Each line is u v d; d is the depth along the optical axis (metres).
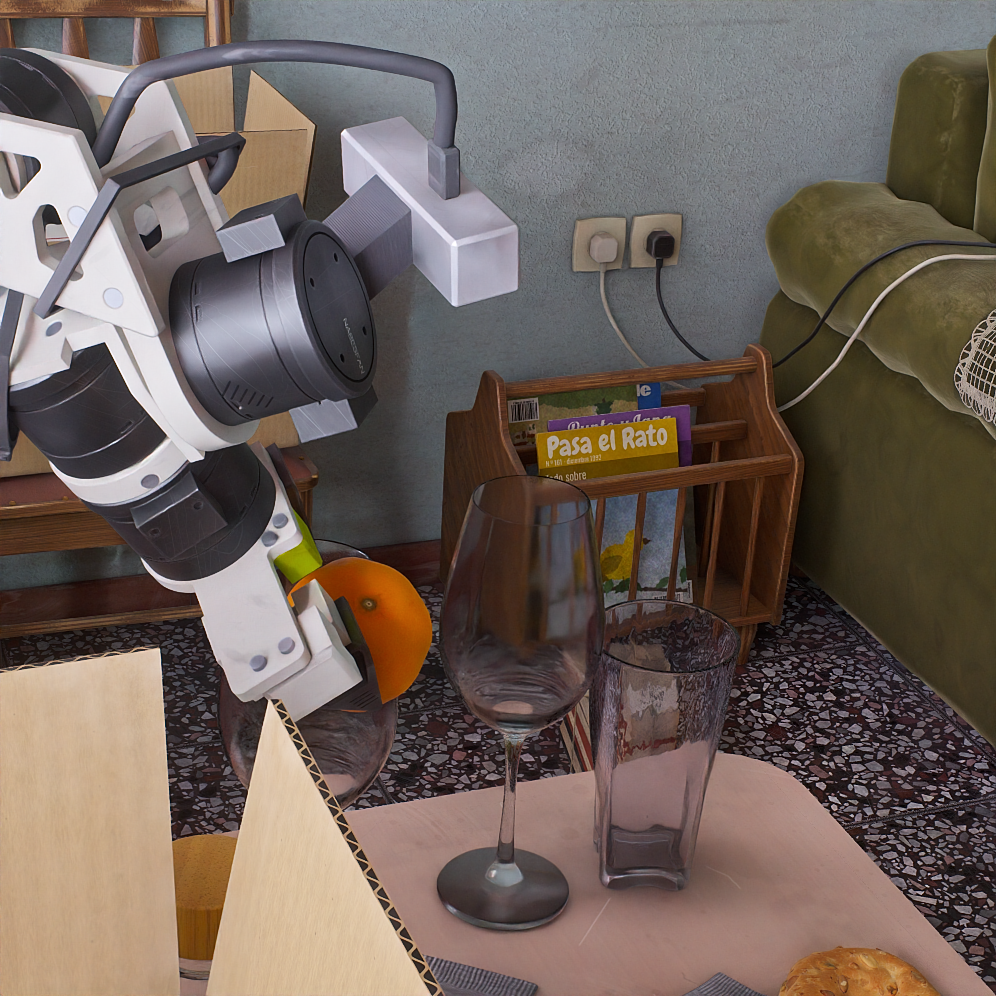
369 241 0.638
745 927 0.998
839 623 2.879
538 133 2.676
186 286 0.594
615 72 2.679
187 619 2.770
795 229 2.726
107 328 0.584
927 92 2.707
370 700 0.716
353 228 0.646
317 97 2.537
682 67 2.714
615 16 2.644
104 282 0.570
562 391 2.558
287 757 0.497
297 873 0.486
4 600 2.666
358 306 0.617
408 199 0.638
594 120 2.699
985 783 2.508
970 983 0.968
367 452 2.790
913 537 2.535
